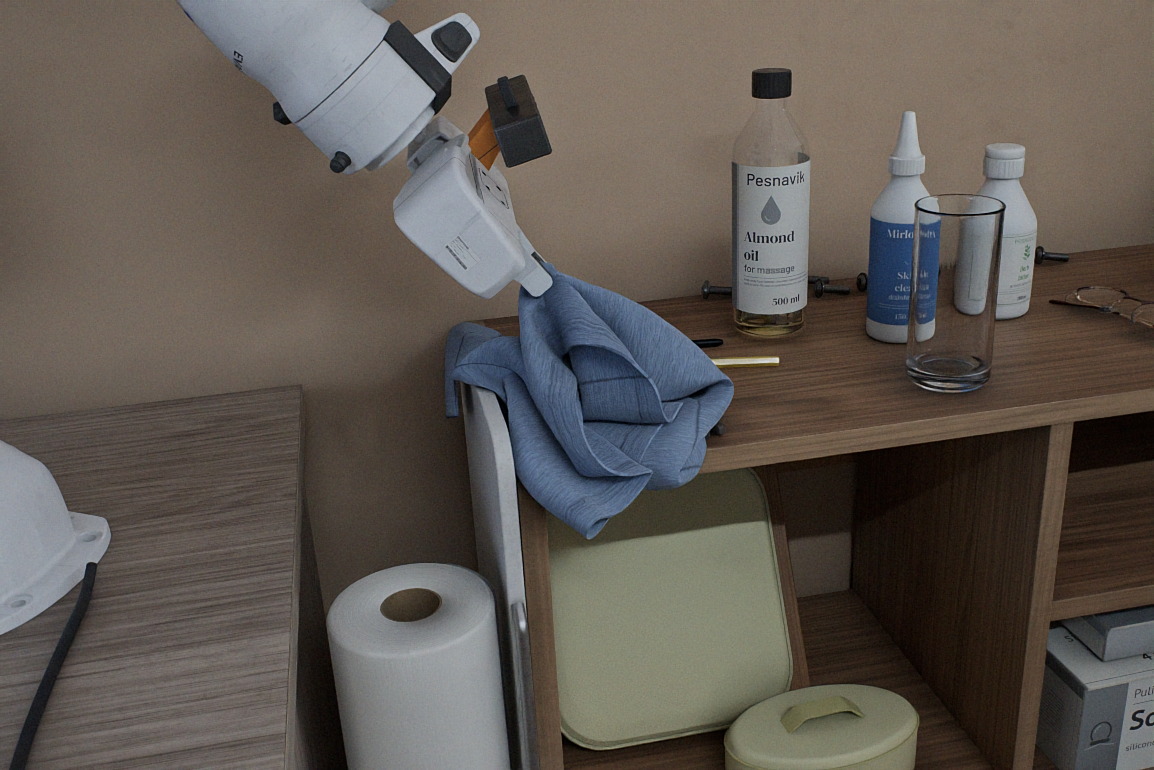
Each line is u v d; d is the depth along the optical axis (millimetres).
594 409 799
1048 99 1129
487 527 892
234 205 1012
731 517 1072
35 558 748
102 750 603
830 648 1179
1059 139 1147
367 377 1093
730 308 1073
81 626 711
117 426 992
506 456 757
